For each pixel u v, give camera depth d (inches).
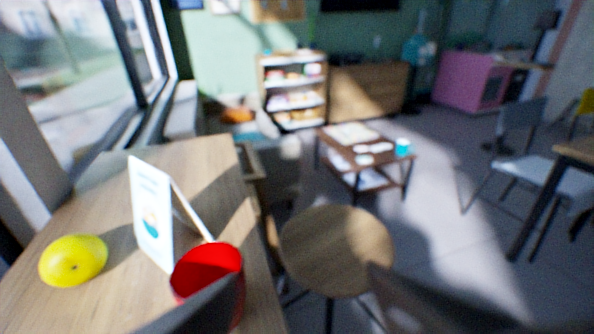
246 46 115.95
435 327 2.26
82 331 11.18
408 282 3.00
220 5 105.37
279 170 65.67
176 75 106.66
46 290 13.01
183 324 2.59
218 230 16.38
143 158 25.76
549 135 116.73
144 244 14.85
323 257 26.61
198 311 2.86
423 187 84.47
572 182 54.07
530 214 52.17
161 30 95.43
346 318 48.26
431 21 140.60
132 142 46.03
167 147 27.91
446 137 118.62
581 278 53.84
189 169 23.47
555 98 128.27
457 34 147.65
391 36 136.87
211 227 16.65
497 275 55.12
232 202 18.91
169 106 75.91
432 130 126.46
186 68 112.08
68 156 114.43
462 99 143.01
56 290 12.99
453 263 58.17
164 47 98.12
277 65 123.85
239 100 105.92
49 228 17.09
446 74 149.74
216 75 117.32
